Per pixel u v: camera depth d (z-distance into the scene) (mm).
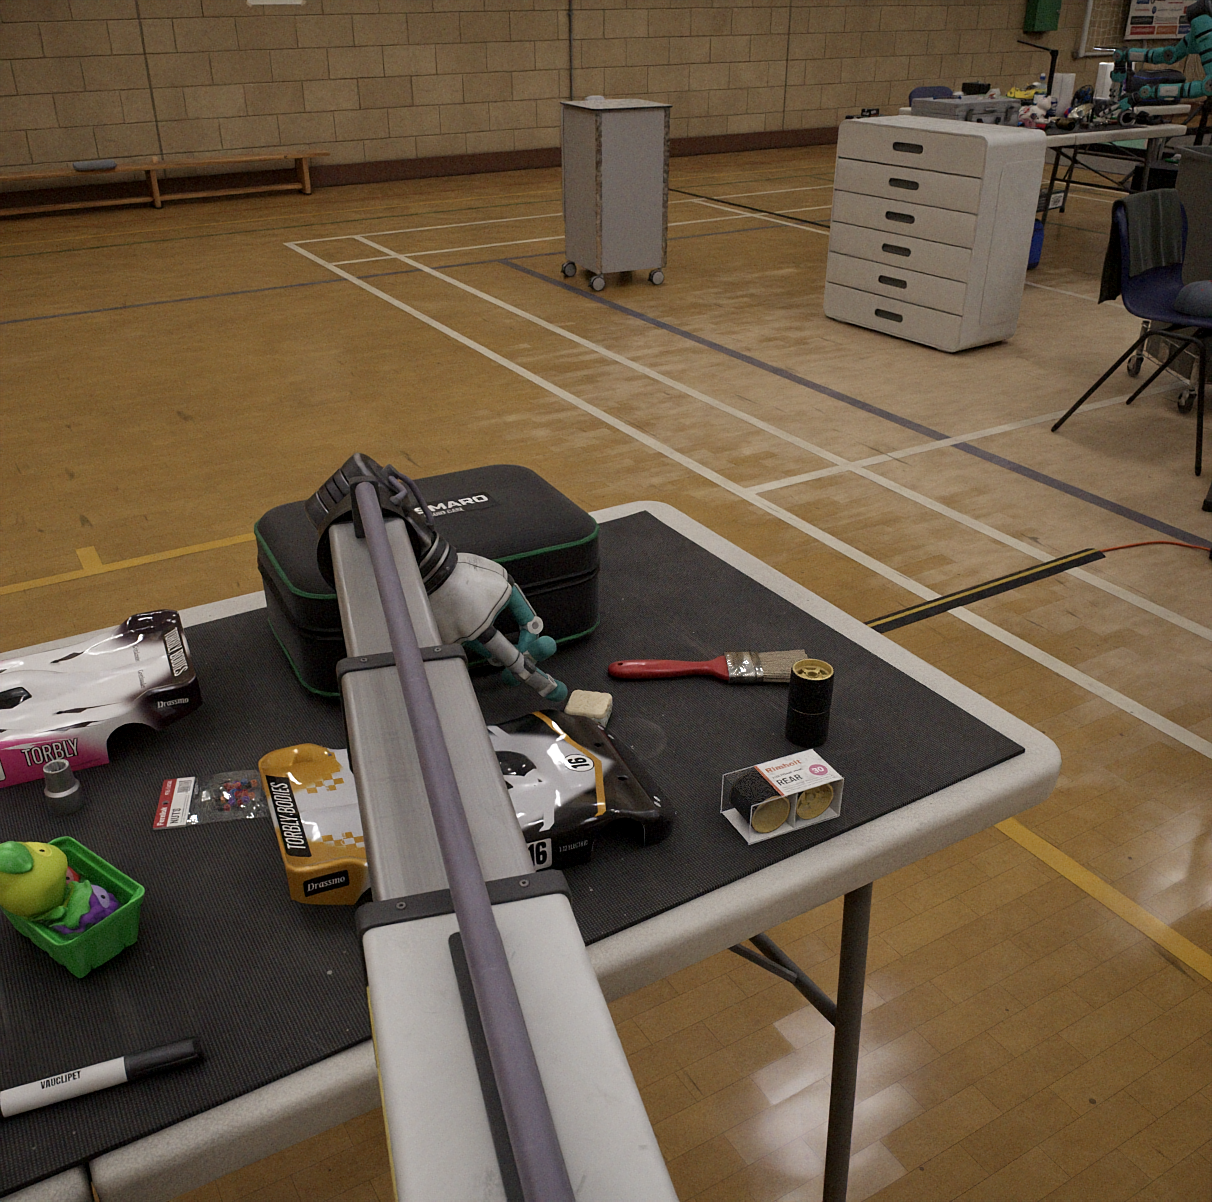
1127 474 3717
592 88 10004
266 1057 796
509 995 426
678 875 958
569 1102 417
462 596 1036
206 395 4502
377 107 9164
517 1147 372
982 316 4872
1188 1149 1554
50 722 1078
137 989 851
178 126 8503
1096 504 3502
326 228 7605
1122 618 2873
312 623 1137
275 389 4562
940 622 2864
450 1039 443
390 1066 432
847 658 1265
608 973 879
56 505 3553
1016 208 4722
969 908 1975
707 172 9766
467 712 658
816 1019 1765
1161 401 4366
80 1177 721
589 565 1247
